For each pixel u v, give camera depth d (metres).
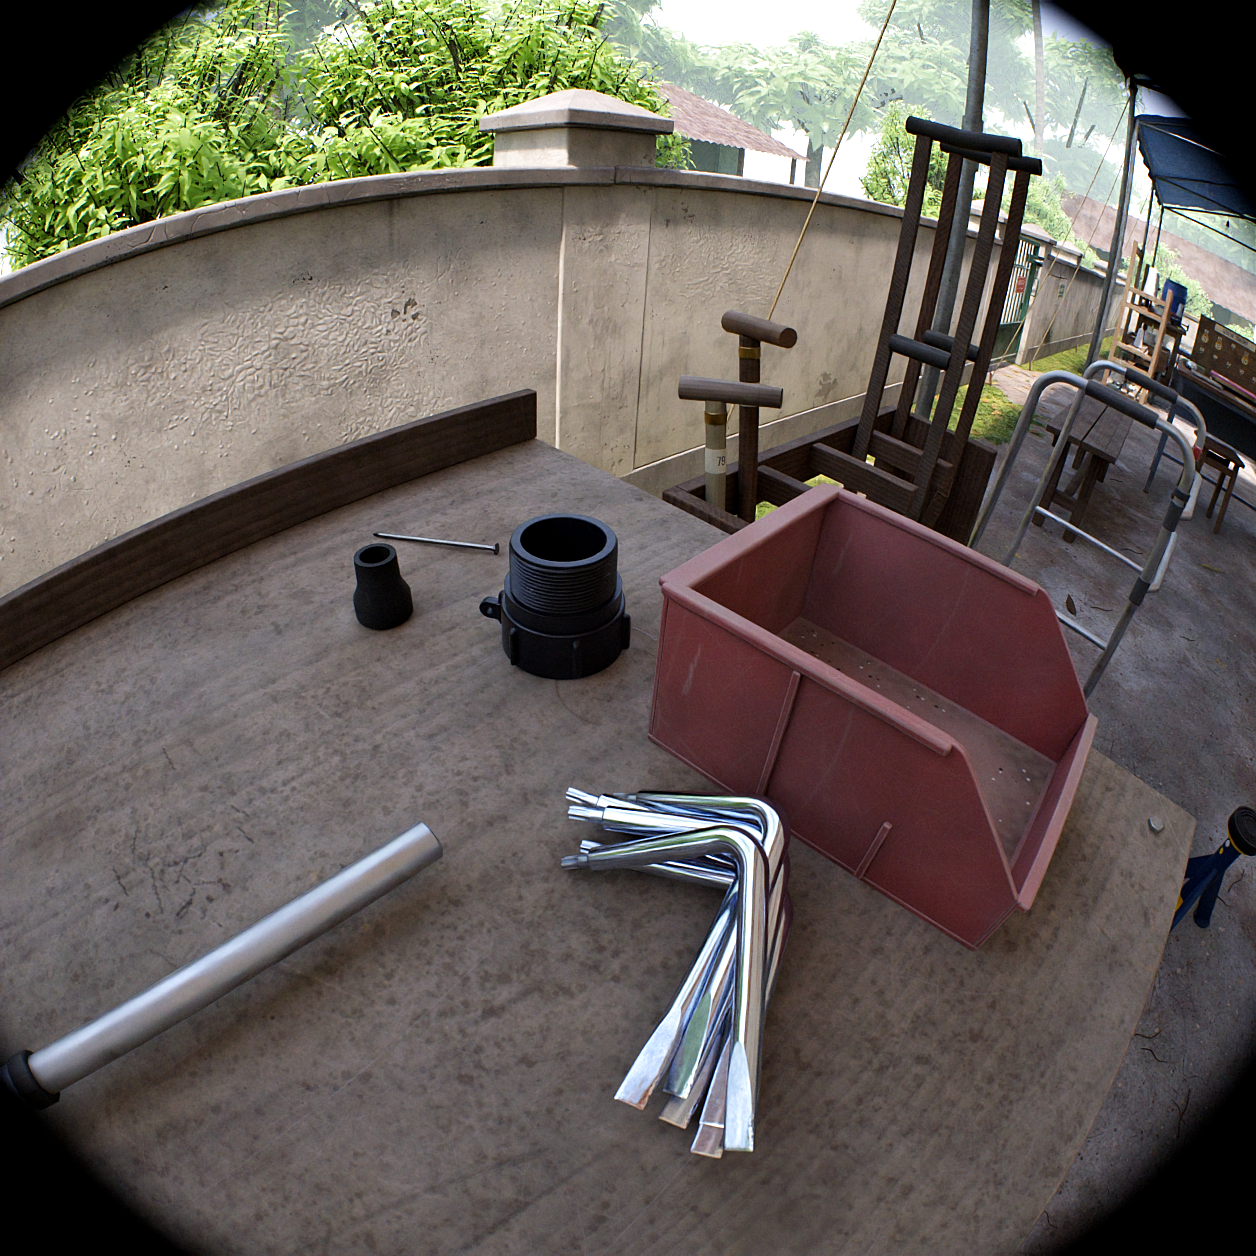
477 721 0.361
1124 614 1.140
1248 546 2.624
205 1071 0.192
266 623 0.413
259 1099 0.189
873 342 2.736
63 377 0.807
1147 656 1.756
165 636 0.395
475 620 0.427
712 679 0.303
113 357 0.866
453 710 0.366
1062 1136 0.179
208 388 1.044
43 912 0.226
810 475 1.000
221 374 1.050
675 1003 0.219
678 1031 0.210
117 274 0.789
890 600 0.387
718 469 0.785
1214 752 1.419
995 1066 0.213
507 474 0.587
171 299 0.894
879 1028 0.234
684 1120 0.200
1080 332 6.511
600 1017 0.239
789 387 2.433
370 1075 0.208
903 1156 0.187
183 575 0.451
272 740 0.337
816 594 0.424
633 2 10.930
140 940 0.231
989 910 0.244
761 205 1.805
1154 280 3.695
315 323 1.138
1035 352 5.027
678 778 0.338
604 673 0.396
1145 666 1.714
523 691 0.380
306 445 1.268
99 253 0.727
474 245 1.286
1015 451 1.221
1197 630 1.901
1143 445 3.656
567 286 1.512
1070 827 0.313
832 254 2.191
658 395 1.955
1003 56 14.019
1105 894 0.276
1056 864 0.294
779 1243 0.162
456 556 0.482
